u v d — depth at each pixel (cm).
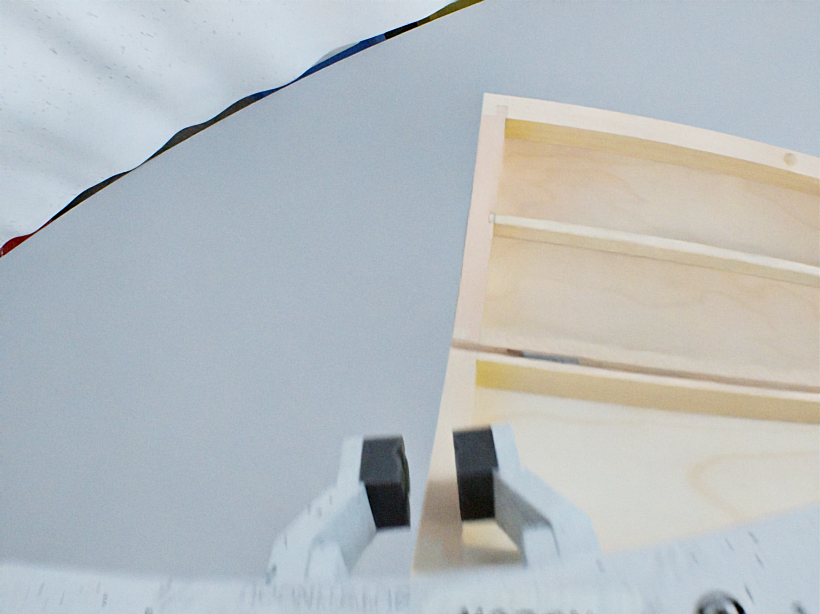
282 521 44.3
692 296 22.1
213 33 38.9
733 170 22.1
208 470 46.2
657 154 22.4
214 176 49.5
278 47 43.8
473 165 44.5
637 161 23.1
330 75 48.2
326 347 45.2
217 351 47.3
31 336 52.7
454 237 44.1
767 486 15.3
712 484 15.5
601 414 19.1
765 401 18.8
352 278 45.5
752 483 15.4
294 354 45.8
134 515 47.4
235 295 47.6
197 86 45.1
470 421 16.2
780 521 7.7
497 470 11.2
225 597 8.0
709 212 22.5
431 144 45.4
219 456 46.2
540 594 7.5
